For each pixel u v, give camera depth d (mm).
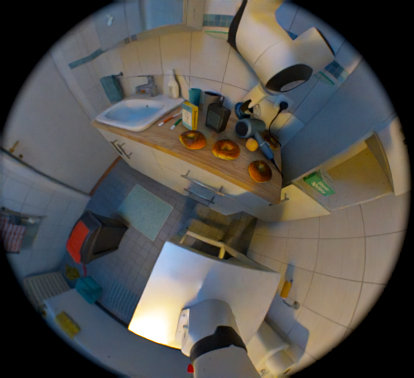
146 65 315
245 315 160
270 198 283
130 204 1000
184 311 156
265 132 440
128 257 777
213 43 182
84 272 549
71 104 334
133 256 793
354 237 145
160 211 1021
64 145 455
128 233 880
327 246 261
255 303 179
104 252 578
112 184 1068
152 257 825
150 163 546
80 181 774
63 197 552
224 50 200
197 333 88
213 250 929
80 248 358
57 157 423
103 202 957
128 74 372
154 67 327
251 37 50
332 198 307
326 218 335
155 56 264
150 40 176
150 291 176
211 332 87
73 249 341
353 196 188
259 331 179
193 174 422
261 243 814
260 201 357
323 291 149
